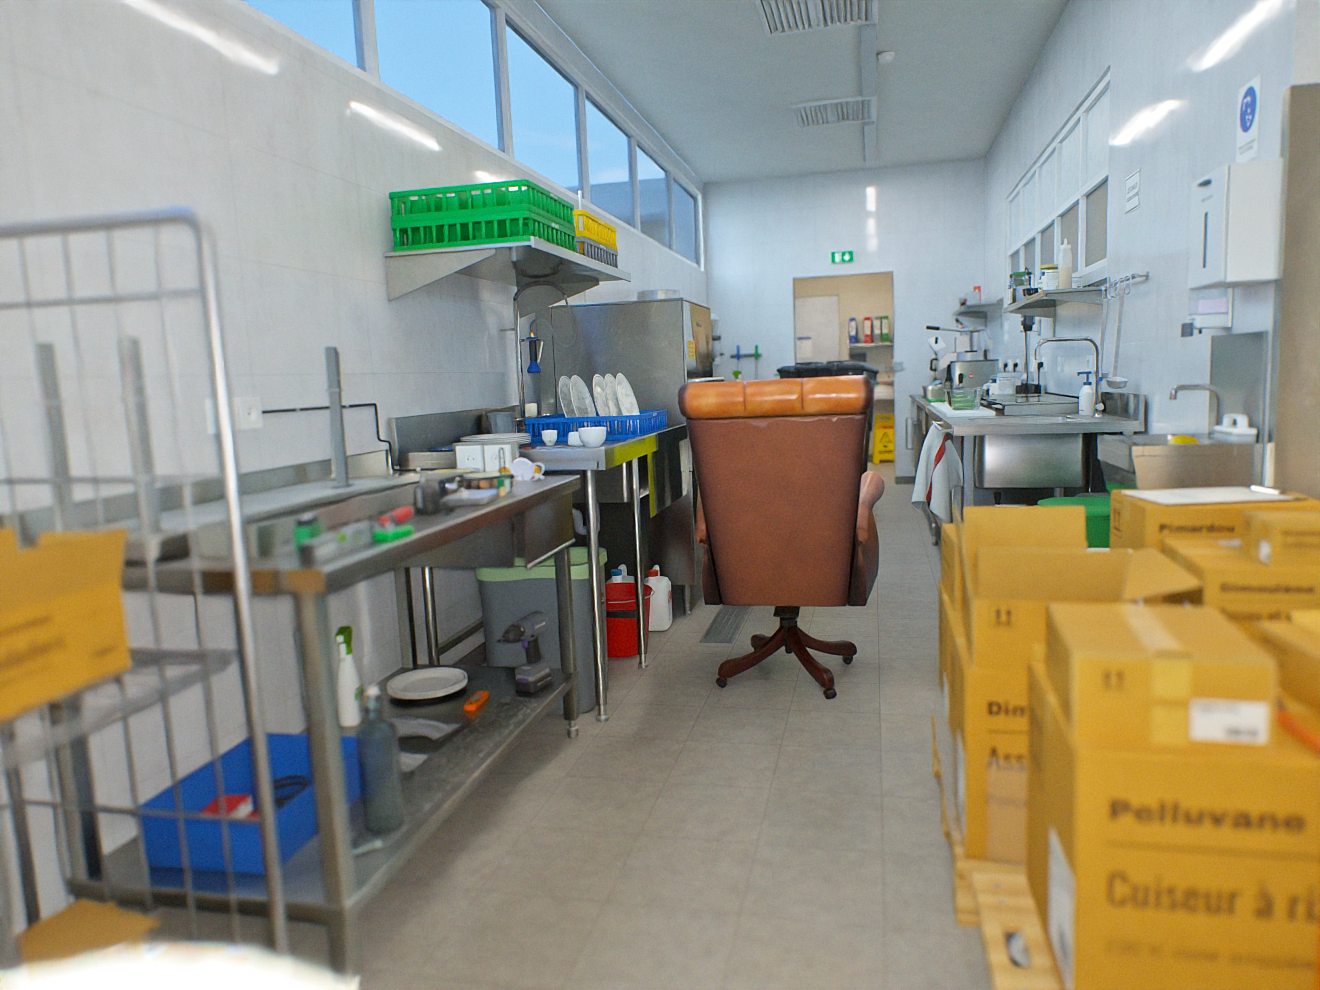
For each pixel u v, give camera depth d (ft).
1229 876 4.180
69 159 6.110
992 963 4.990
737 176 28.370
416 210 10.305
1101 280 13.507
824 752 8.995
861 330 36.385
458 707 8.652
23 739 5.726
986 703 5.906
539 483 8.821
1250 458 8.067
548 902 6.614
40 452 5.869
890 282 35.886
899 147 25.535
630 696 10.818
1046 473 12.040
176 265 7.038
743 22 15.931
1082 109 15.044
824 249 28.725
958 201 27.649
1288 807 4.082
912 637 12.672
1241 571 5.591
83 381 5.010
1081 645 4.466
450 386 11.571
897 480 29.167
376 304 9.869
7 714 4.027
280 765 7.112
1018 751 5.902
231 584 5.170
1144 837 4.241
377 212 9.913
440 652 10.548
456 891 6.811
